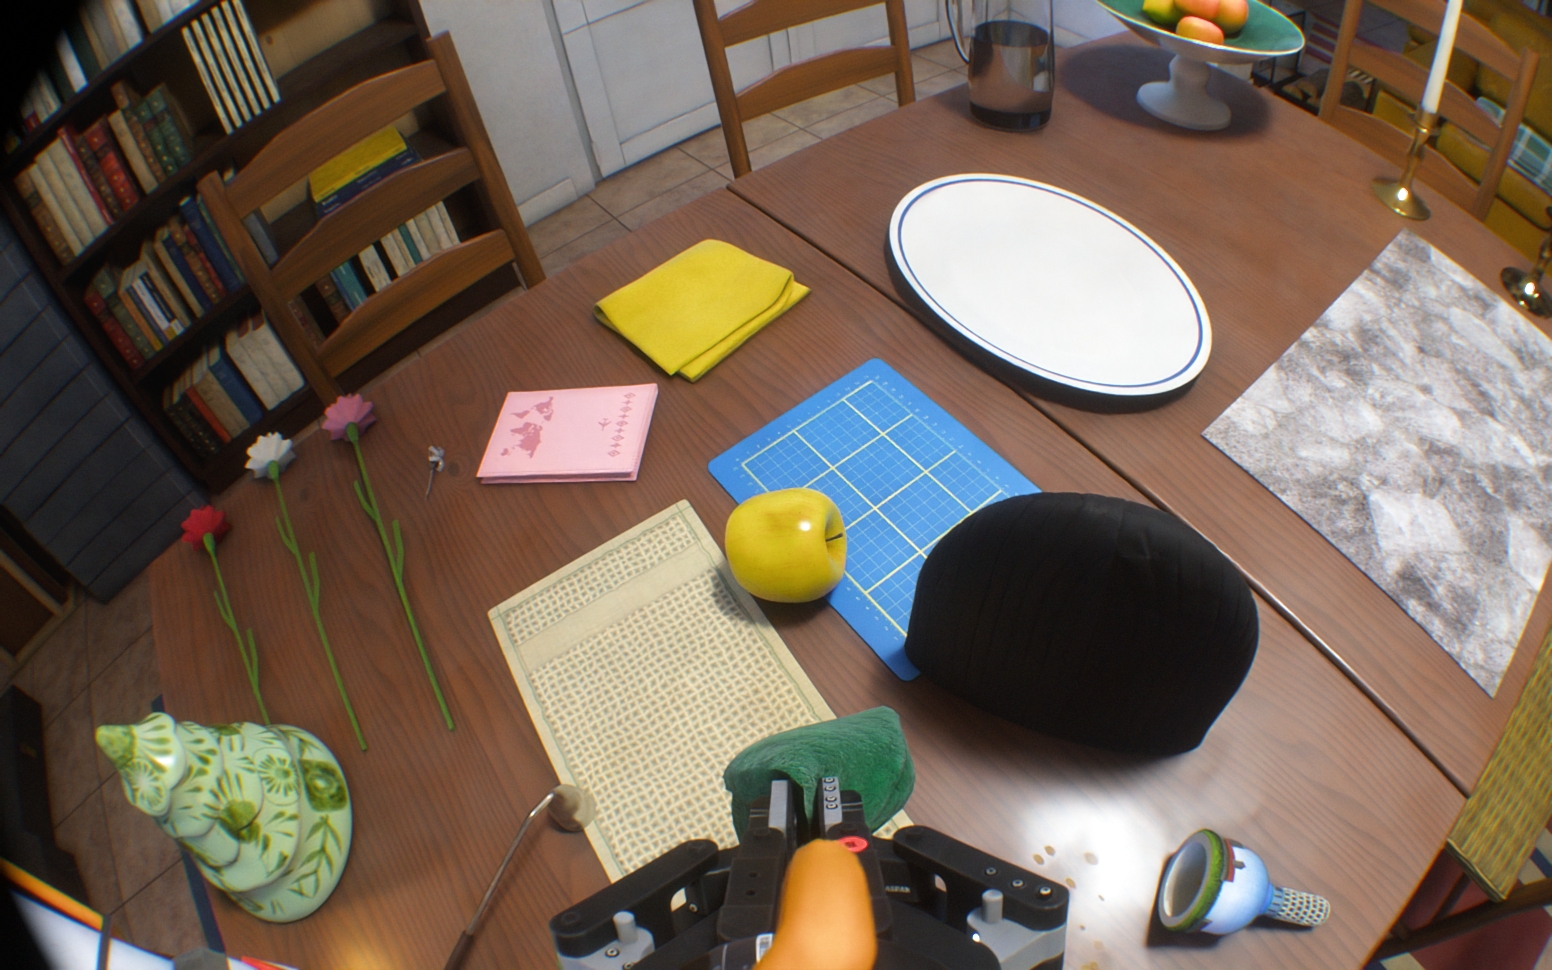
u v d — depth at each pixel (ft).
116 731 1.059
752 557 1.684
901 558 1.885
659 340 2.358
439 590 1.959
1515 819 2.030
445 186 3.107
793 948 0.172
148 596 5.208
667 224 2.787
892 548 1.903
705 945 0.542
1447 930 2.224
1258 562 1.782
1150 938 1.329
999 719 1.643
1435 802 1.357
